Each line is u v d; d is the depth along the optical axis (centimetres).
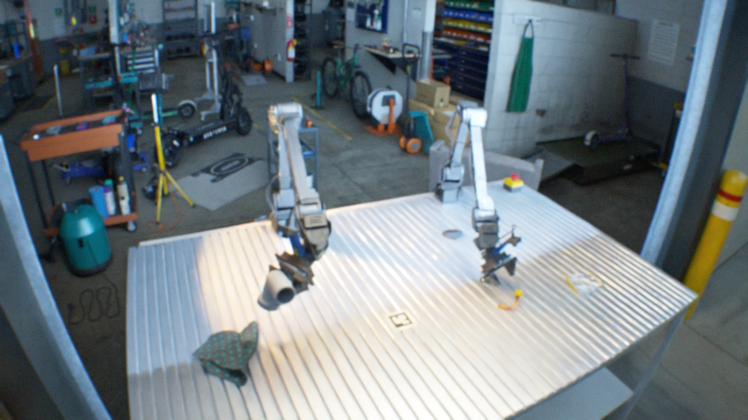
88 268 254.3
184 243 159.9
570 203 402.0
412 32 541.5
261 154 476.1
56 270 260.6
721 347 219.6
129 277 137.6
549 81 469.9
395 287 144.3
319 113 632.5
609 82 525.8
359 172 442.8
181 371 104.3
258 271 147.8
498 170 250.4
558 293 143.2
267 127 378.8
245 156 464.2
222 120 492.0
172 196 343.2
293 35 793.9
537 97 470.7
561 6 433.8
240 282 141.5
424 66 538.3
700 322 242.7
